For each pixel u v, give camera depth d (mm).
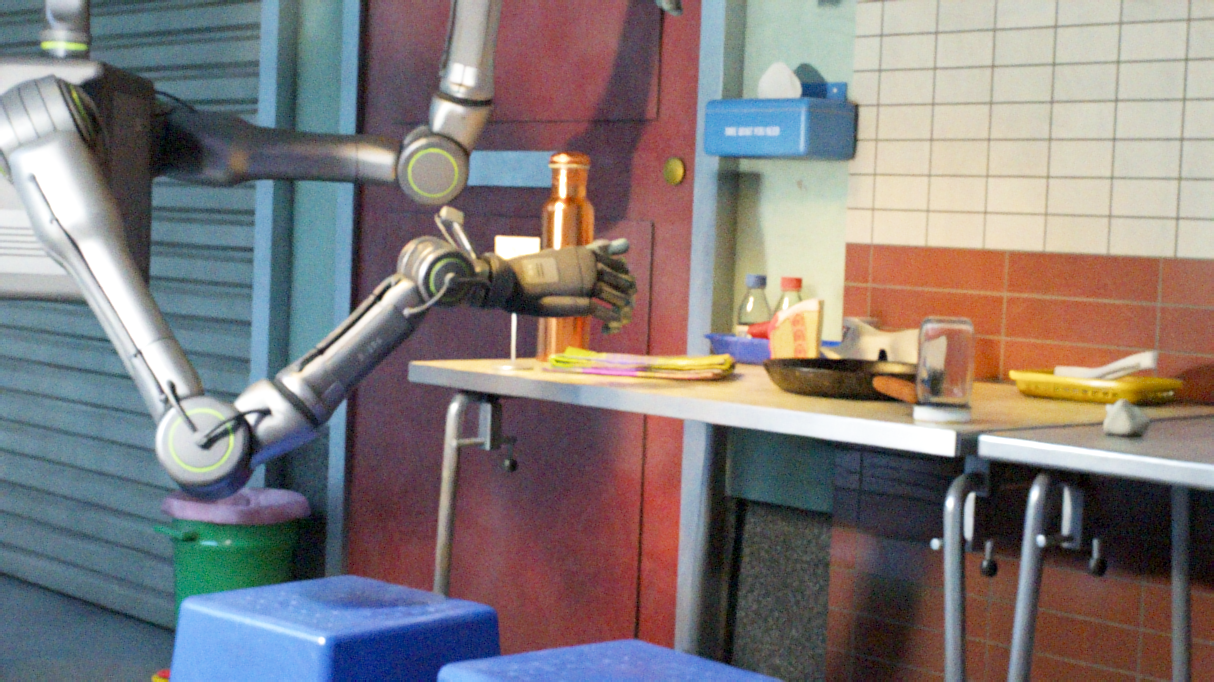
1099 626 2653
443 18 3588
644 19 3212
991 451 2018
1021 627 2035
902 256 2887
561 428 3368
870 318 2791
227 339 4148
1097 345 2651
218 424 2198
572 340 2757
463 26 2806
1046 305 2709
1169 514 2575
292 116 3995
